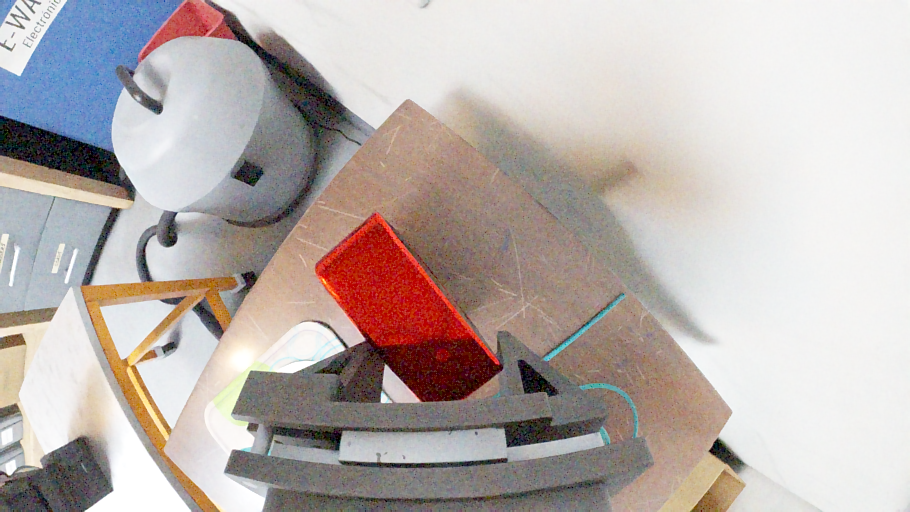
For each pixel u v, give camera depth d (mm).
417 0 178
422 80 316
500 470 55
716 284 217
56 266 503
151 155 315
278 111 490
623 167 209
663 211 211
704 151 135
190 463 191
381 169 203
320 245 200
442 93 315
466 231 204
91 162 650
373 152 202
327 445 74
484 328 204
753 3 55
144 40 479
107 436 221
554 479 52
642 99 143
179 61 301
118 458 221
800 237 109
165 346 670
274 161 524
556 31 145
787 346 173
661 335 210
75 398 219
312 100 754
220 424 191
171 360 723
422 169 204
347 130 757
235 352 196
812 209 91
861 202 61
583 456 55
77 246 565
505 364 108
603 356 208
